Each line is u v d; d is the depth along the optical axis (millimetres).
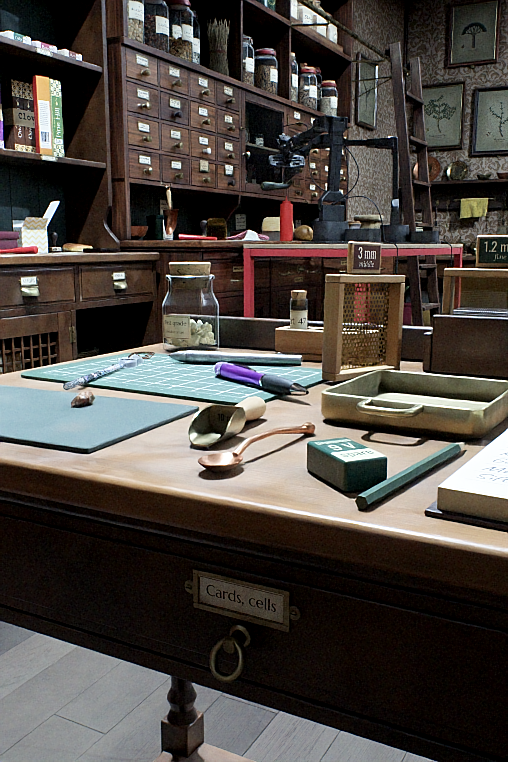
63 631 496
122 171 2602
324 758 1310
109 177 2571
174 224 2825
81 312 2712
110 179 2576
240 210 3763
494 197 5685
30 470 436
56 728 1392
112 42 2538
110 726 1397
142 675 1562
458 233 5883
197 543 433
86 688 1517
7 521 502
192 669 449
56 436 482
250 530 370
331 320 673
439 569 326
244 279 2709
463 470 376
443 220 5923
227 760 988
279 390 617
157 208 3147
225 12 3202
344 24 4256
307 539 355
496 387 582
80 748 1337
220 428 501
